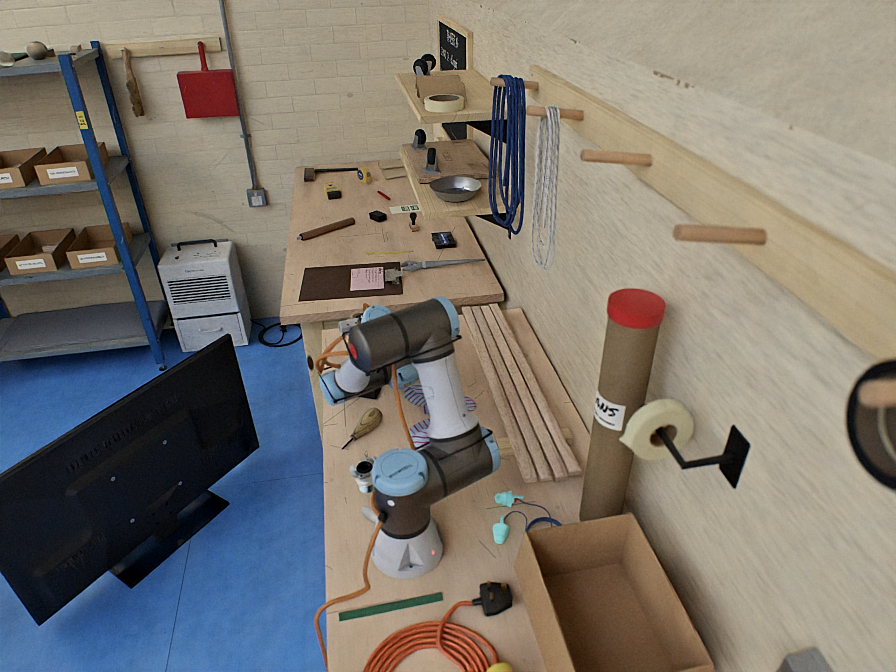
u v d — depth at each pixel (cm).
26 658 179.5
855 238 56.0
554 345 152.0
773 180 66.3
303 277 199.3
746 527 78.7
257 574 206.2
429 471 98.2
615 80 101.6
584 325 129.8
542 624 86.8
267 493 237.1
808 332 63.7
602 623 95.2
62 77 264.0
